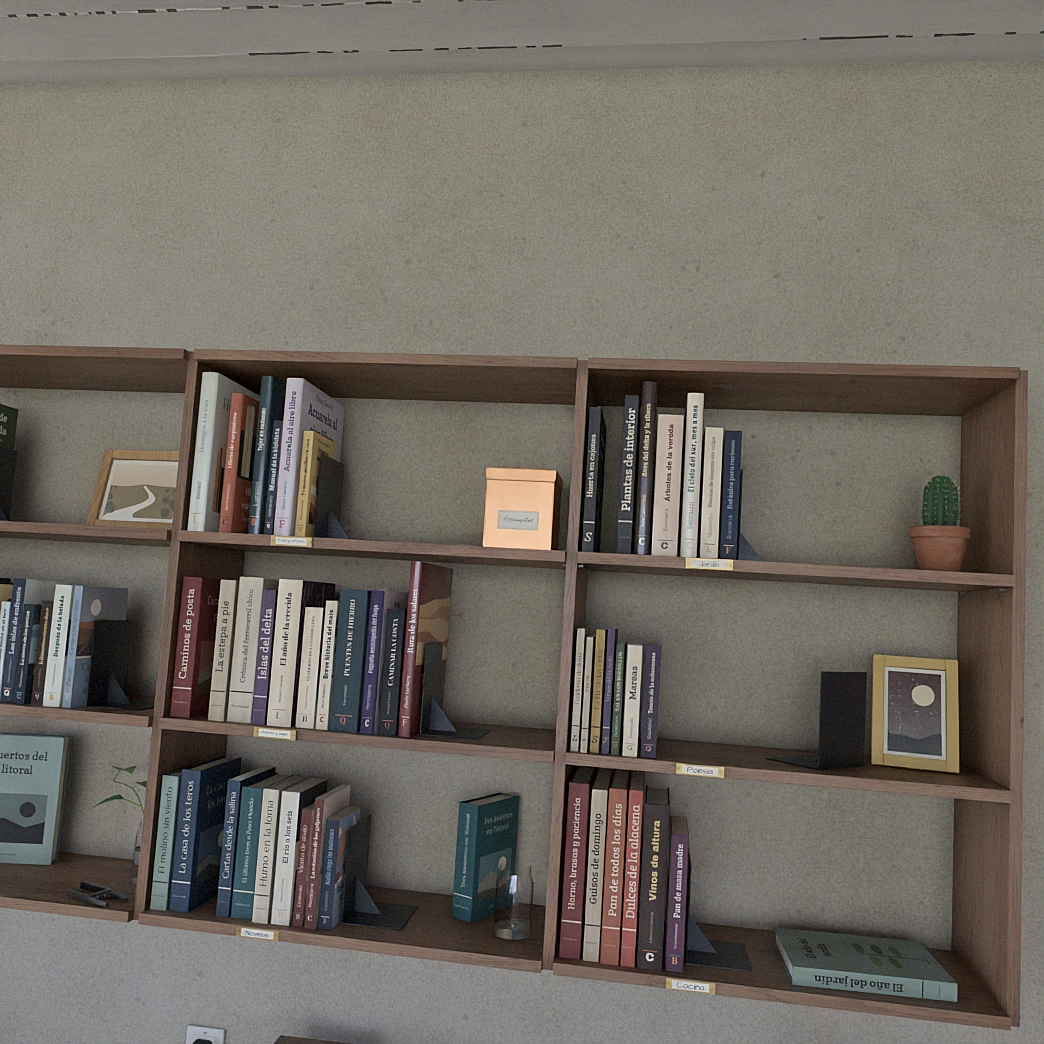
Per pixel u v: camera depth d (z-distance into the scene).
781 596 1.658
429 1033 1.669
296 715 1.513
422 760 1.720
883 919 1.580
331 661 1.513
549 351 1.764
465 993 1.667
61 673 1.575
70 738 1.824
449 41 1.746
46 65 1.916
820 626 1.643
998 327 1.651
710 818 1.637
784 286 1.713
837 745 1.433
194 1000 1.736
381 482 1.786
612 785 1.465
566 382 1.577
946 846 1.577
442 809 1.706
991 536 1.466
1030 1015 1.533
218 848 1.605
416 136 1.848
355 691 1.498
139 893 1.511
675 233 1.753
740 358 1.711
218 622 1.546
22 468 1.898
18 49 1.864
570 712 1.478
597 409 1.489
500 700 1.711
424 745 1.457
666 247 1.752
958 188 1.686
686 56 1.750
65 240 1.938
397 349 1.809
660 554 1.448
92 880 1.639
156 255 1.904
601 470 1.576
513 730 1.641
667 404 1.693
